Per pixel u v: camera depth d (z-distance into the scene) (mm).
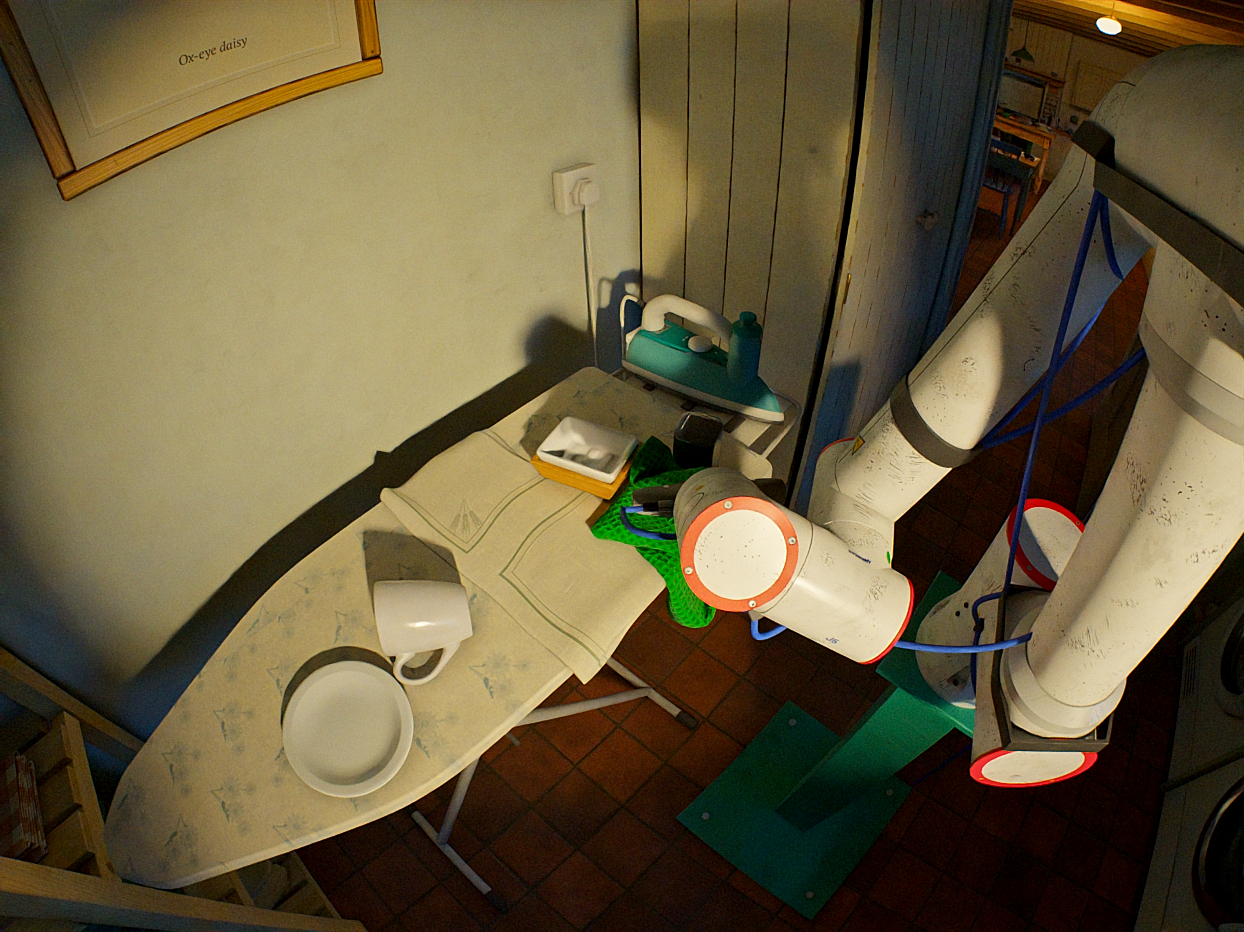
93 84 330
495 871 1086
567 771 1291
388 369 906
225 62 435
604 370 1375
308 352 768
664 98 938
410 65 638
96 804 455
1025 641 333
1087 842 952
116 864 350
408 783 488
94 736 573
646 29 855
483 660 597
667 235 1147
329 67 545
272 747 496
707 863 1105
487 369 1087
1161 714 1160
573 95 886
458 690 569
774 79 775
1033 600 397
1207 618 1201
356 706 540
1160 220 144
